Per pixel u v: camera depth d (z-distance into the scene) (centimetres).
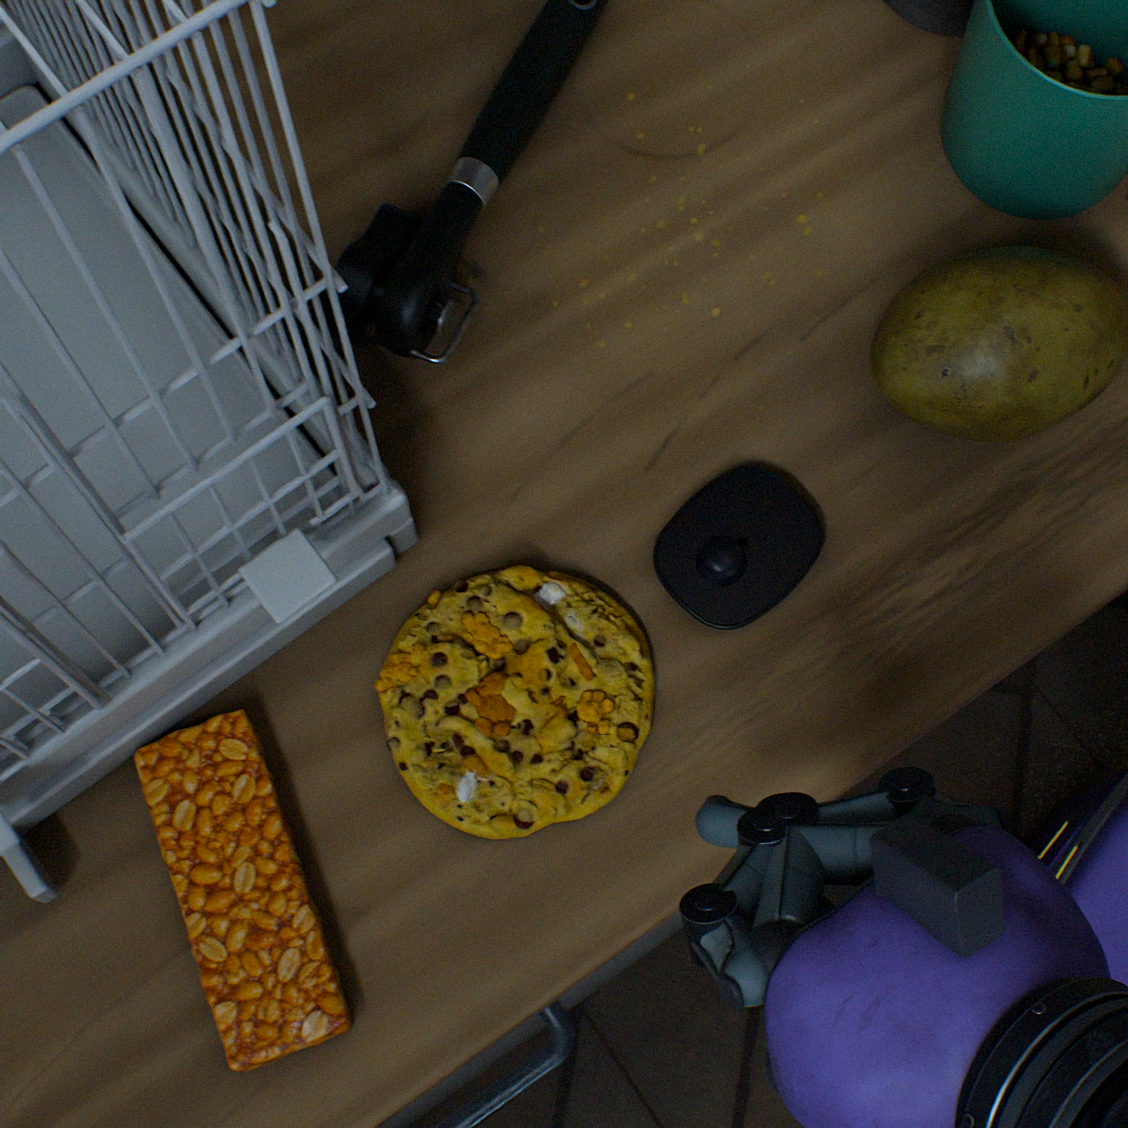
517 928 59.0
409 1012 58.0
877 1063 39.3
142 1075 57.3
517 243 67.1
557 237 67.2
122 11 44.5
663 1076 141.9
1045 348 58.8
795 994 40.5
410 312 61.7
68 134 65.5
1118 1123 34.5
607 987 144.0
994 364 58.7
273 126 68.5
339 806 60.1
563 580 61.7
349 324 62.0
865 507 63.9
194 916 57.4
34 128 31.0
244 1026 56.3
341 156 68.1
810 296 66.6
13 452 63.2
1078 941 41.3
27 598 61.5
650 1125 140.7
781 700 61.6
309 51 69.6
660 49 69.9
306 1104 57.1
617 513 63.7
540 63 66.2
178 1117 56.9
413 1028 57.9
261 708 61.2
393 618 62.3
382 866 59.5
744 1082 141.9
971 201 68.0
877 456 64.6
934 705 61.6
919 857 39.6
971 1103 37.7
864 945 40.5
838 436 64.8
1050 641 63.5
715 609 61.7
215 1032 57.7
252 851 58.1
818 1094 40.1
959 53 65.1
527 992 58.3
